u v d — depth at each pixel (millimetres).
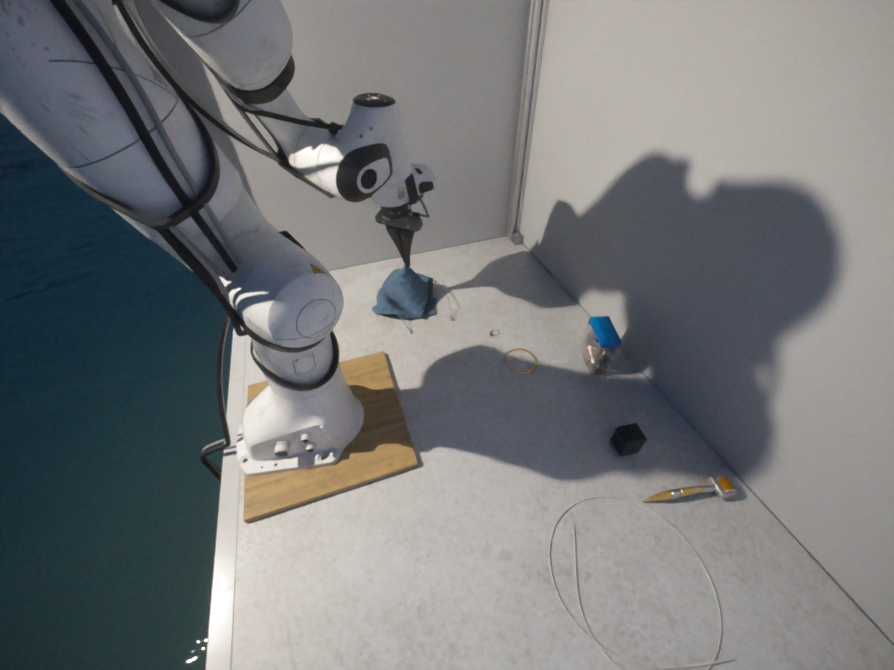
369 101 594
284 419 606
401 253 877
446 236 1142
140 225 349
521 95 938
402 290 913
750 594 526
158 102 303
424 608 518
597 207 818
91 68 265
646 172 675
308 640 495
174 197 333
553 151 919
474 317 939
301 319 406
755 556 559
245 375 814
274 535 586
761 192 506
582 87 774
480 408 748
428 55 825
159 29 667
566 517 601
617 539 577
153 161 306
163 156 313
